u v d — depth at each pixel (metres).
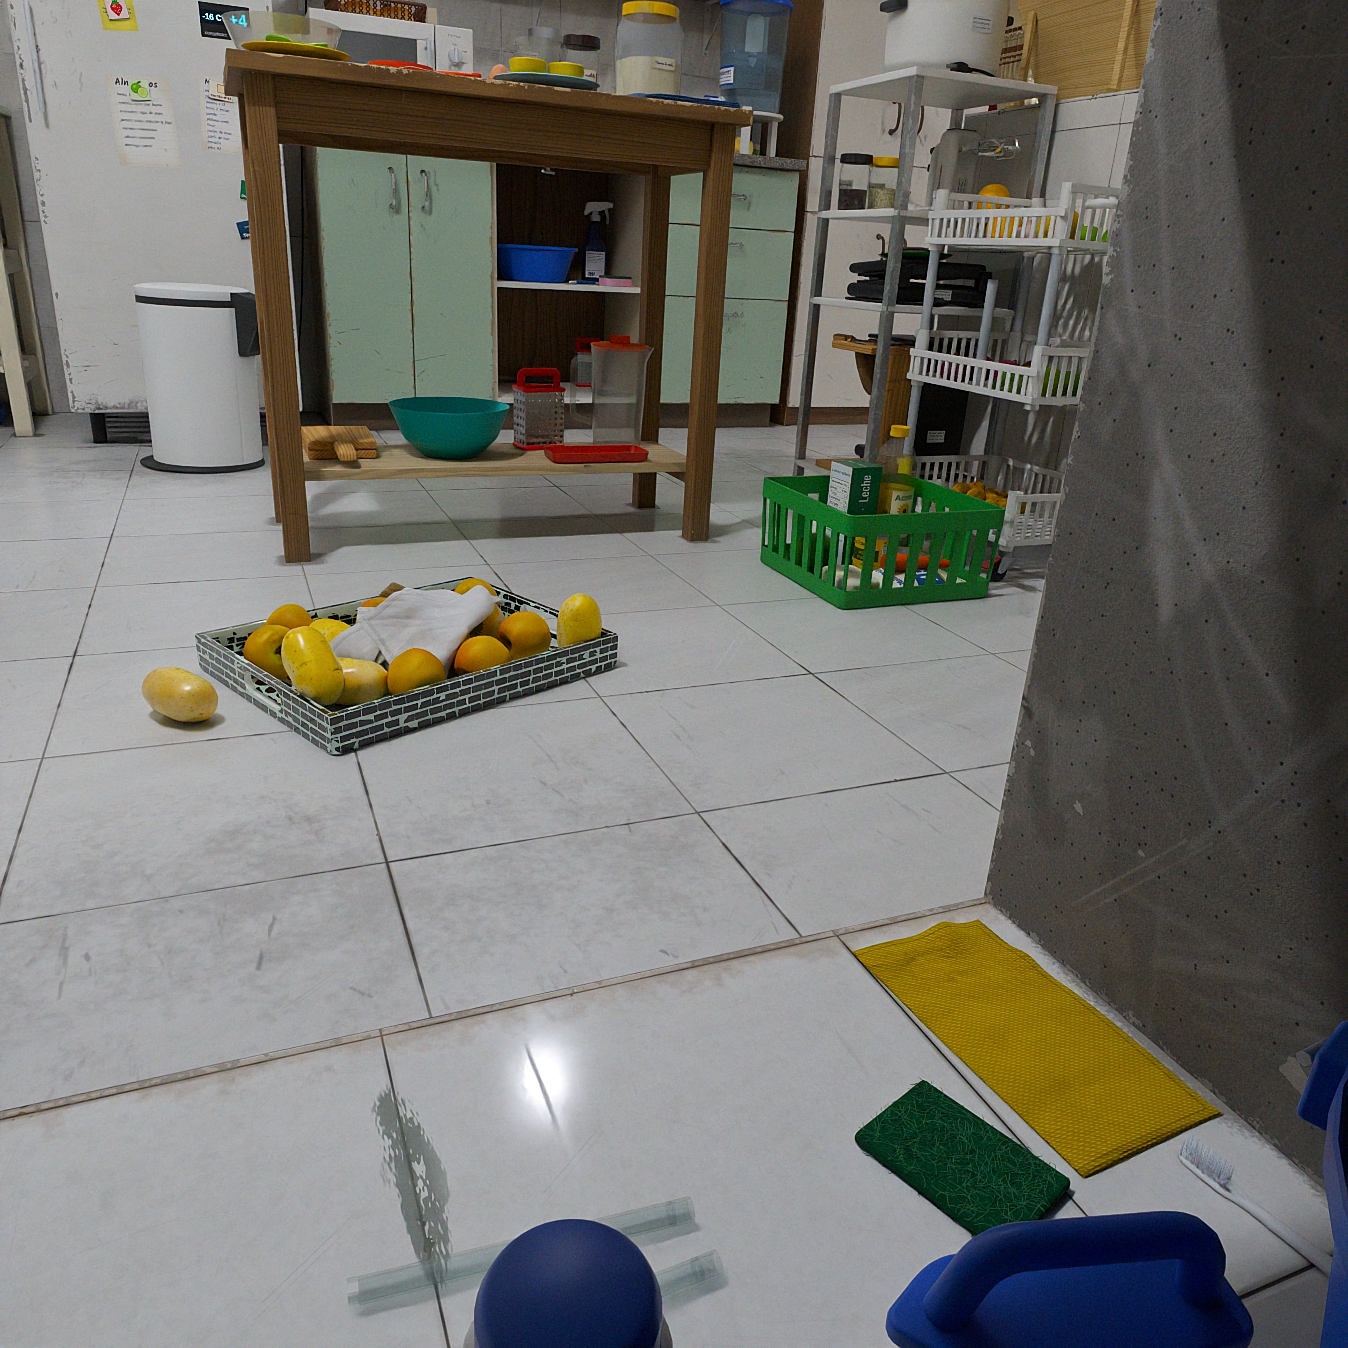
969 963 0.747
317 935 0.898
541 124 1.821
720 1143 0.586
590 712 1.365
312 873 0.985
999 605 1.906
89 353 2.698
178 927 0.898
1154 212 0.620
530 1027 0.665
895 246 2.193
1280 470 0.562
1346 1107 0.289
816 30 3.419
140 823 1.052
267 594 1.741
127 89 2.531
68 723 1.253
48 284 3.169
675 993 0.704
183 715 1.241
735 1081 0.631
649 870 1.021
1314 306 0.536
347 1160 0.562
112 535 2.021
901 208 2.167
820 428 3.858
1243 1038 0.618
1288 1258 0.536
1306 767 0.564
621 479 2.787
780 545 2.001
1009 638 1.735
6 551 1.887
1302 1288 0.521
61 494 2.303
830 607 1.840
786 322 3.780
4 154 2.969
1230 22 0.564
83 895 0.934
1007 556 2.029
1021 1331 0.452
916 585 1.894
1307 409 0.544
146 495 2.337
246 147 1.918
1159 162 0.614
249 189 1.944
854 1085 0.633
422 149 2.040
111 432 3.023
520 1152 0.573
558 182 3.616
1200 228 0.593
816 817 1.137
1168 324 0.619
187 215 2.671
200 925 0.903
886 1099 0.624
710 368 2.092
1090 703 0.706
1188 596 0.624
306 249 3.400
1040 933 0.774
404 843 1.043
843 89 2.310
